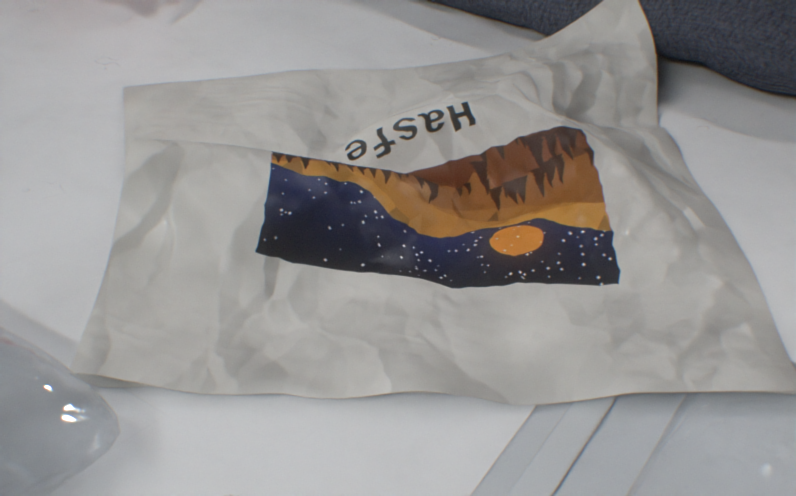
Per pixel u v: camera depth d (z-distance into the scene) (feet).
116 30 2.803
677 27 2.534
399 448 1.805
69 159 2.395
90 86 2.610
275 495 1.736
